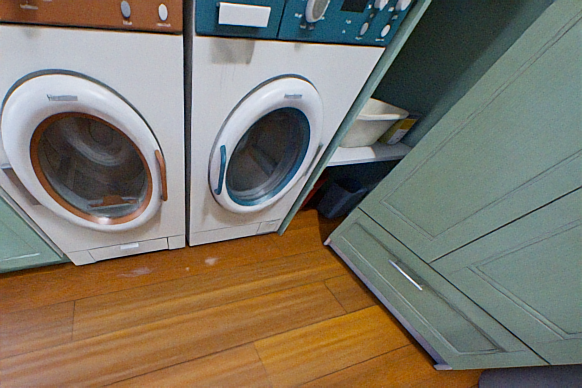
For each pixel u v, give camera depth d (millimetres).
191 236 940
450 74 760
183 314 801
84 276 880
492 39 661
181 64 426
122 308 799
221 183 627
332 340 769
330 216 1215
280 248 1055
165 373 668
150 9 352
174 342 731
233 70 458
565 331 463
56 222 672
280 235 1116
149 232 837
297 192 878
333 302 872
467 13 696
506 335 545
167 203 733
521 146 467
